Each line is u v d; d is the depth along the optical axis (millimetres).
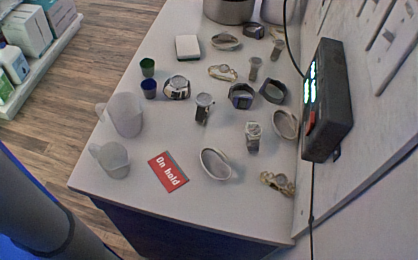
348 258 318
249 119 714
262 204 582
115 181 603
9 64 1625
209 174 603
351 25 454
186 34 906
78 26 2314
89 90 1925
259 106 739
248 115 721
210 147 628
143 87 767
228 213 569
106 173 614
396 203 255
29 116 1775
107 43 2223
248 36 892
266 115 723
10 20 1690
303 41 858
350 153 368
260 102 748
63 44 2165
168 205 576
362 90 370
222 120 710
